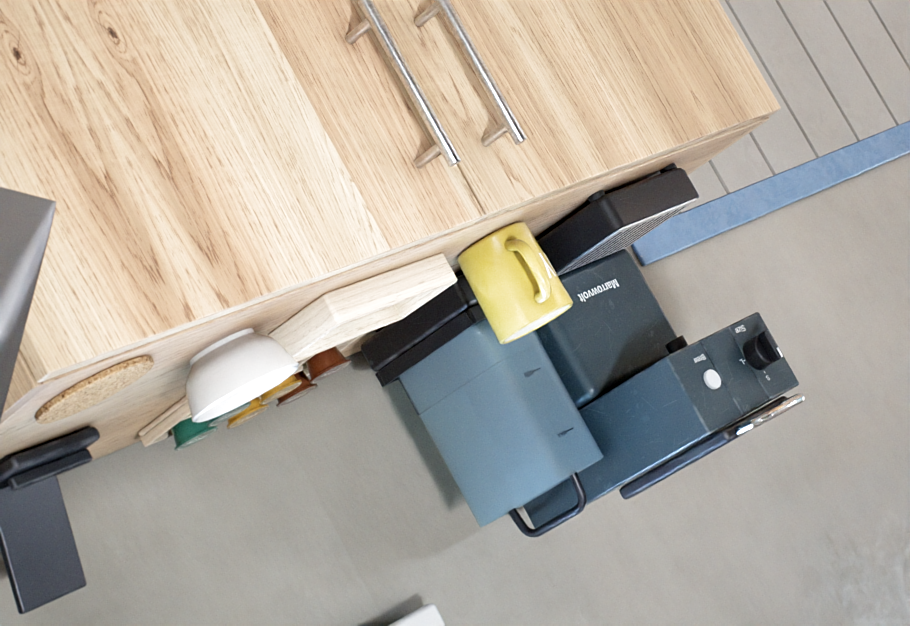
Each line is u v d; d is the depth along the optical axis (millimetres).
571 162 2077
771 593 2637
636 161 2146
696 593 2553
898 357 3035
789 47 3213
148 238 1700
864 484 2853
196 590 2106
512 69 2085
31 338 1587
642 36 2246
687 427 2155
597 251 2239
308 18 1935
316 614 2185
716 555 2605
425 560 2309
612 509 2528
